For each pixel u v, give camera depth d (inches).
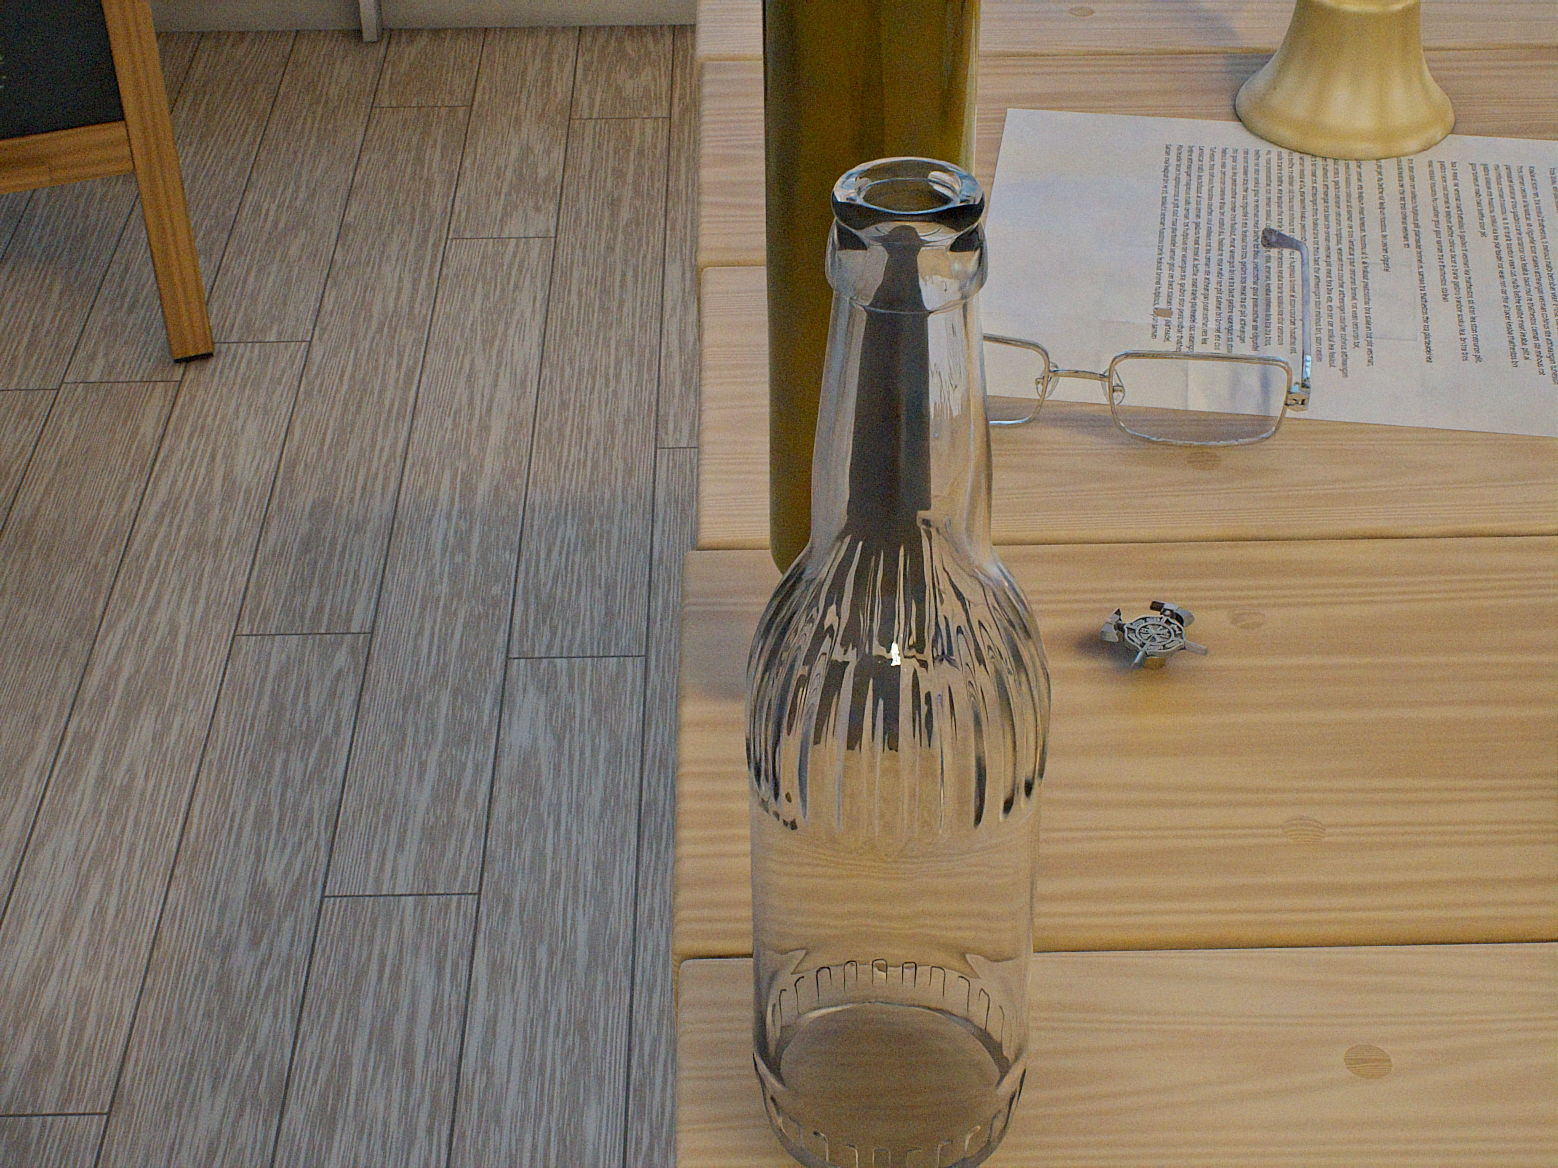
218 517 81.61
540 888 67.49
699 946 24.23
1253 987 23.71
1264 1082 22.75
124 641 76.33
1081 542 29.70
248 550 80.12
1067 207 36.19
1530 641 27.98
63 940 66.00
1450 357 32.80
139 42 84.75
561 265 94.87
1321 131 37.34
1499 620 28.30
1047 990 23.69
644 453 84.49
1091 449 31.12
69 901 67.19
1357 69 37.12
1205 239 35.40
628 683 74.55
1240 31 41.06
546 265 94.88
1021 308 33.89
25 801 70.45
